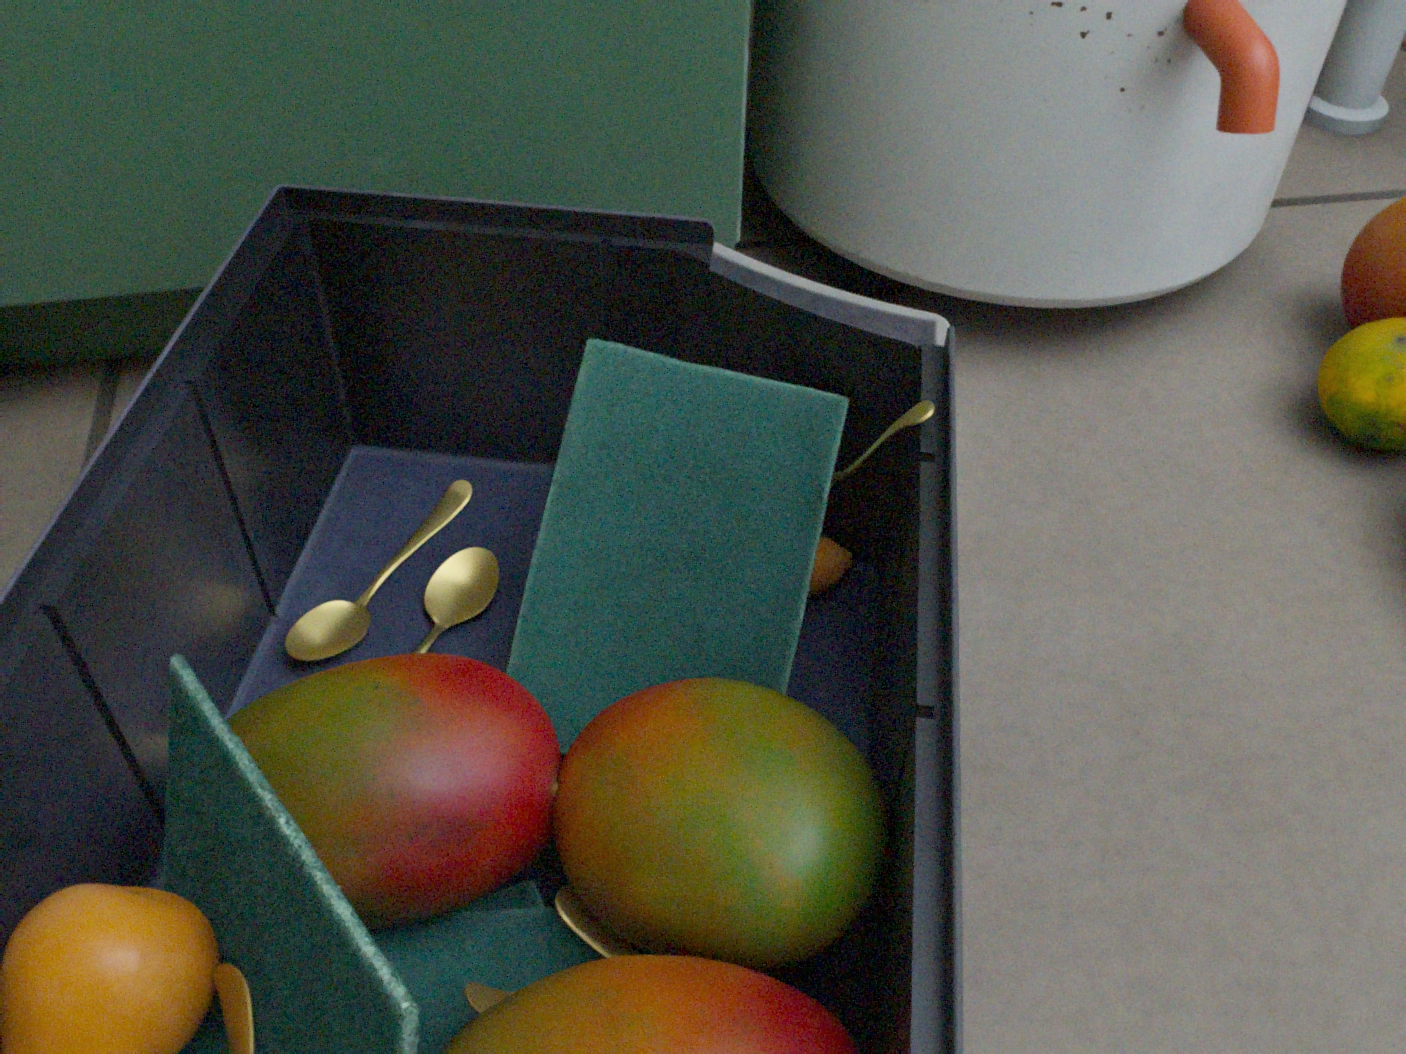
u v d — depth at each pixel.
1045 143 0.666
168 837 0.471
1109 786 0.562
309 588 0.629
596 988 0.383
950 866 0.360
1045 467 0.705
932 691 0.413
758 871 0.405
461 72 0.608
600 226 0.588
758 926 0.405
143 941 0.404
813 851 0.408
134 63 0.578
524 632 0.553
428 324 0.632
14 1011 0.394
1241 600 0.640
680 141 0.654
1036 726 0.584
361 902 0.449
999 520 0.676
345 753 0.447
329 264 0.614
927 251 0.730
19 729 0.417
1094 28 0.622
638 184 0.667
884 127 0.696
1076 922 0.517
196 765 0.435
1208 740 0.580
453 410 0.670
